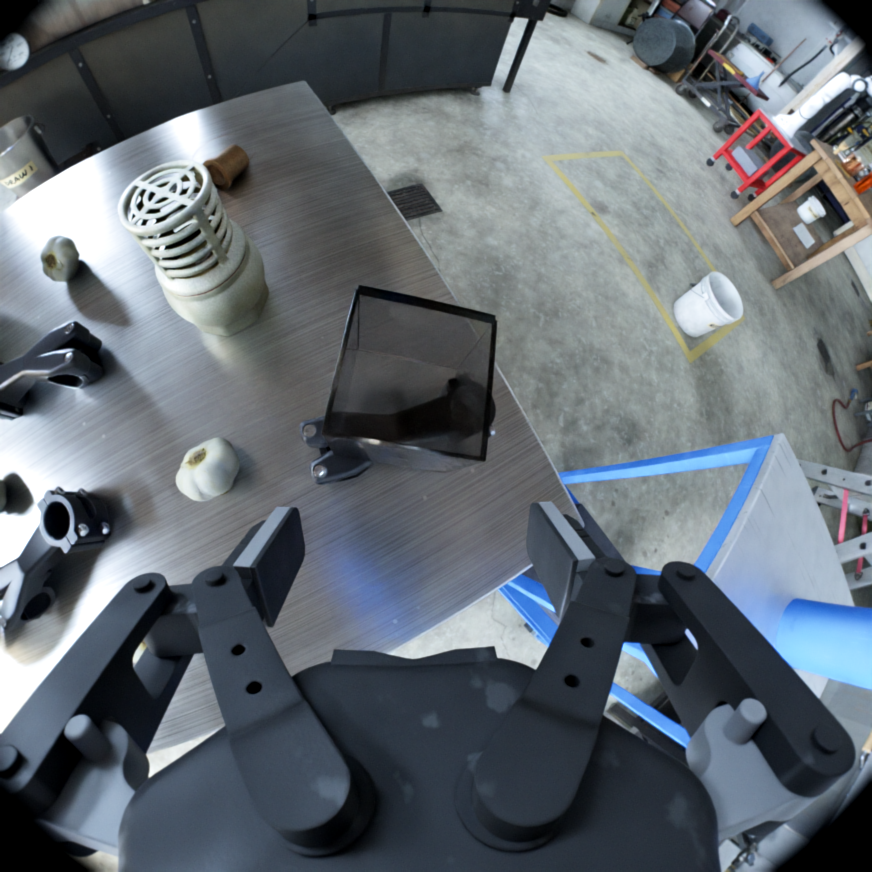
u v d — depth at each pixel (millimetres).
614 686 607
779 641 276
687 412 1399
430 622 245
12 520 190
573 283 1431
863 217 1111
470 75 1533
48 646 174
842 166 1169
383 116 1510
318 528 248
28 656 165
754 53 2348
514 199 1497
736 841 458
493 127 1632
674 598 65
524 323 1331
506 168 1549
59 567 194
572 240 1499
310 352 277
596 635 51
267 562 86
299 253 296
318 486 255
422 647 998
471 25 1211
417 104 1582
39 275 240
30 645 168
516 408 298
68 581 194
